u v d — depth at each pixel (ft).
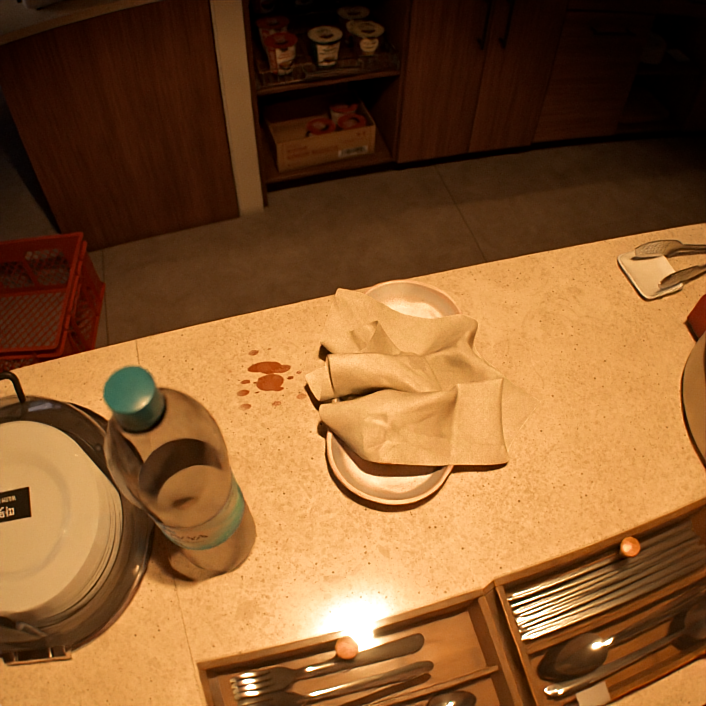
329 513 2.232
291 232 6.768
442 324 2.602
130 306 6.233
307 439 2.383
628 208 7.123
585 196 7.194
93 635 1.944
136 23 4.543
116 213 6.265
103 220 6.286
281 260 6.559
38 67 4.550
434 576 2.113
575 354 2.599
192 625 2.003
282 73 5.693
